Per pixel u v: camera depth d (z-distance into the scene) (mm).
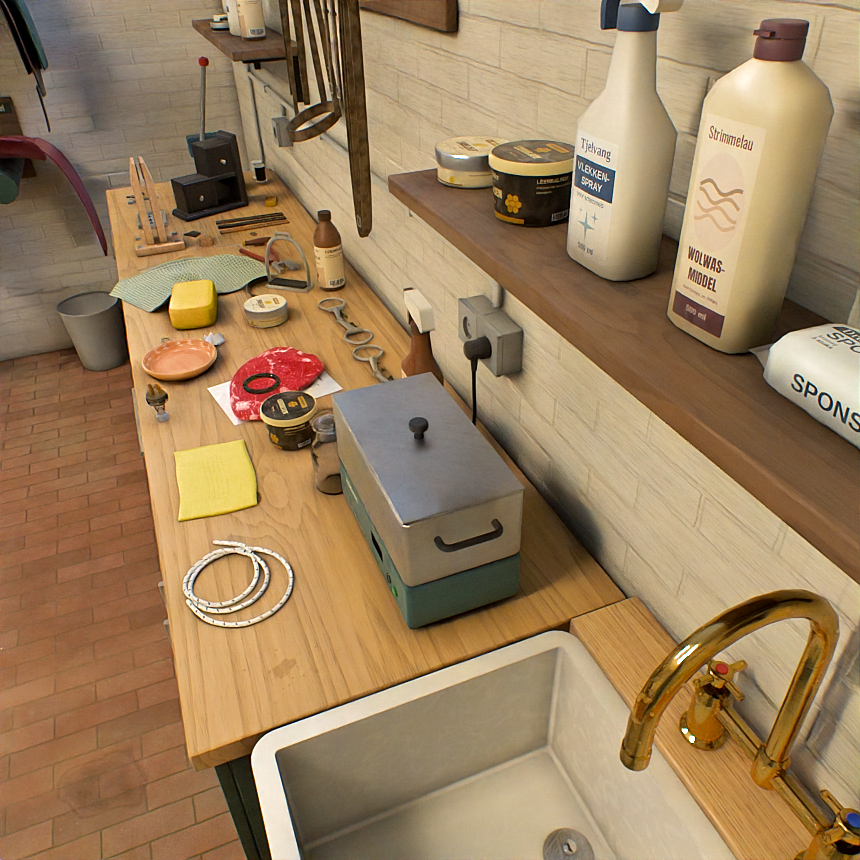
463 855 1001
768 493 469
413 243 1592
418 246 1567
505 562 1006
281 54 2028
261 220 2412
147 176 2095
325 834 1022
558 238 807
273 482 1303
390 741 966
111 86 3138
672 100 751
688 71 721
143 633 2177
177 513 1242
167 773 1818
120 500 2678
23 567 2413
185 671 981
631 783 897
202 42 3178
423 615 999
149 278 2051
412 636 1018
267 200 2529
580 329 637
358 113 1493
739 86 509
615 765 928
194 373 1585
